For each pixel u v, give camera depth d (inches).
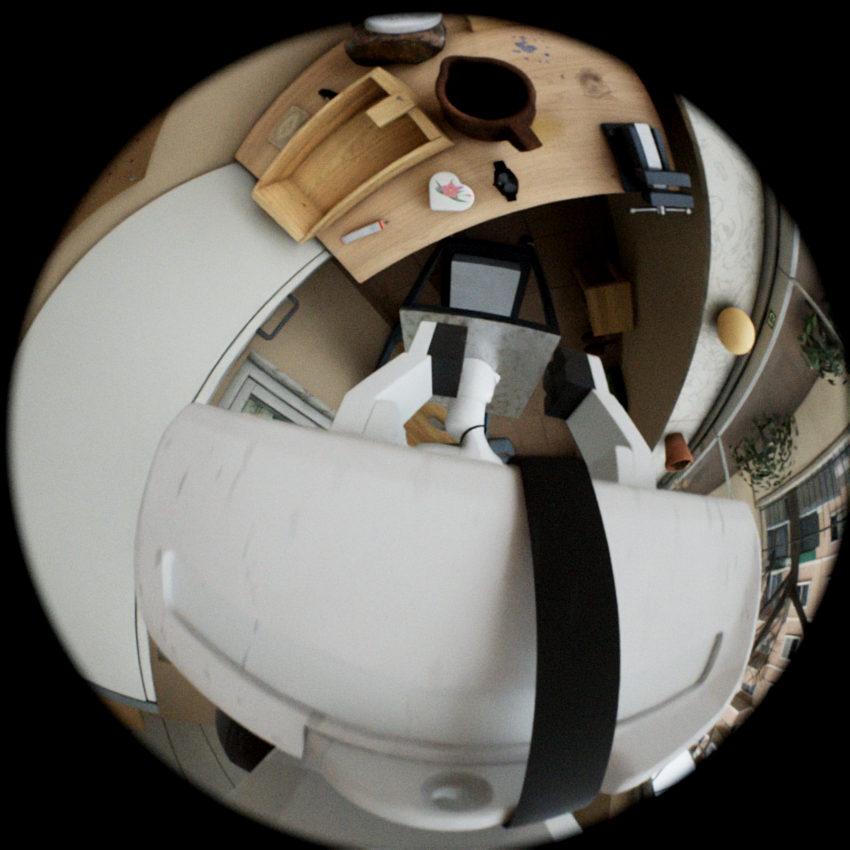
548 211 29.78
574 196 9.16
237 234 10.30
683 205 3.86
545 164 7.74
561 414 2.78
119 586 3.53
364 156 8.78
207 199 6.79
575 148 5.73
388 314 64.08
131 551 5.11
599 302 33.90
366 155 8.71
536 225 33.41
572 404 2.56
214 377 11.04
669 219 9.67
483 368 28.20
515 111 4.42
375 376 2.27
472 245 35.10
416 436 60.76
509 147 7.33
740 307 6.29
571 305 47.63
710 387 14.61
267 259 13.08
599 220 26.98
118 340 4.85
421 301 58.23
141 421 6.85
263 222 11.84
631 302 30.74
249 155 6.49
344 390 50.75
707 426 18.31
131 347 5.78
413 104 3.76
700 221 5.46
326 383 46.78
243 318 12.32
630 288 28.55
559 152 6.50
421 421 53.30
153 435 7.54
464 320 23.56
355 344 53.77
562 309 49.55
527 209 30.87
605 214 25.21
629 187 6.25
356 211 13.53
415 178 10.75
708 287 7.52
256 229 11.53
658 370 28.73
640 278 24.87
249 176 8.82
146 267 5.11
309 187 10.77
